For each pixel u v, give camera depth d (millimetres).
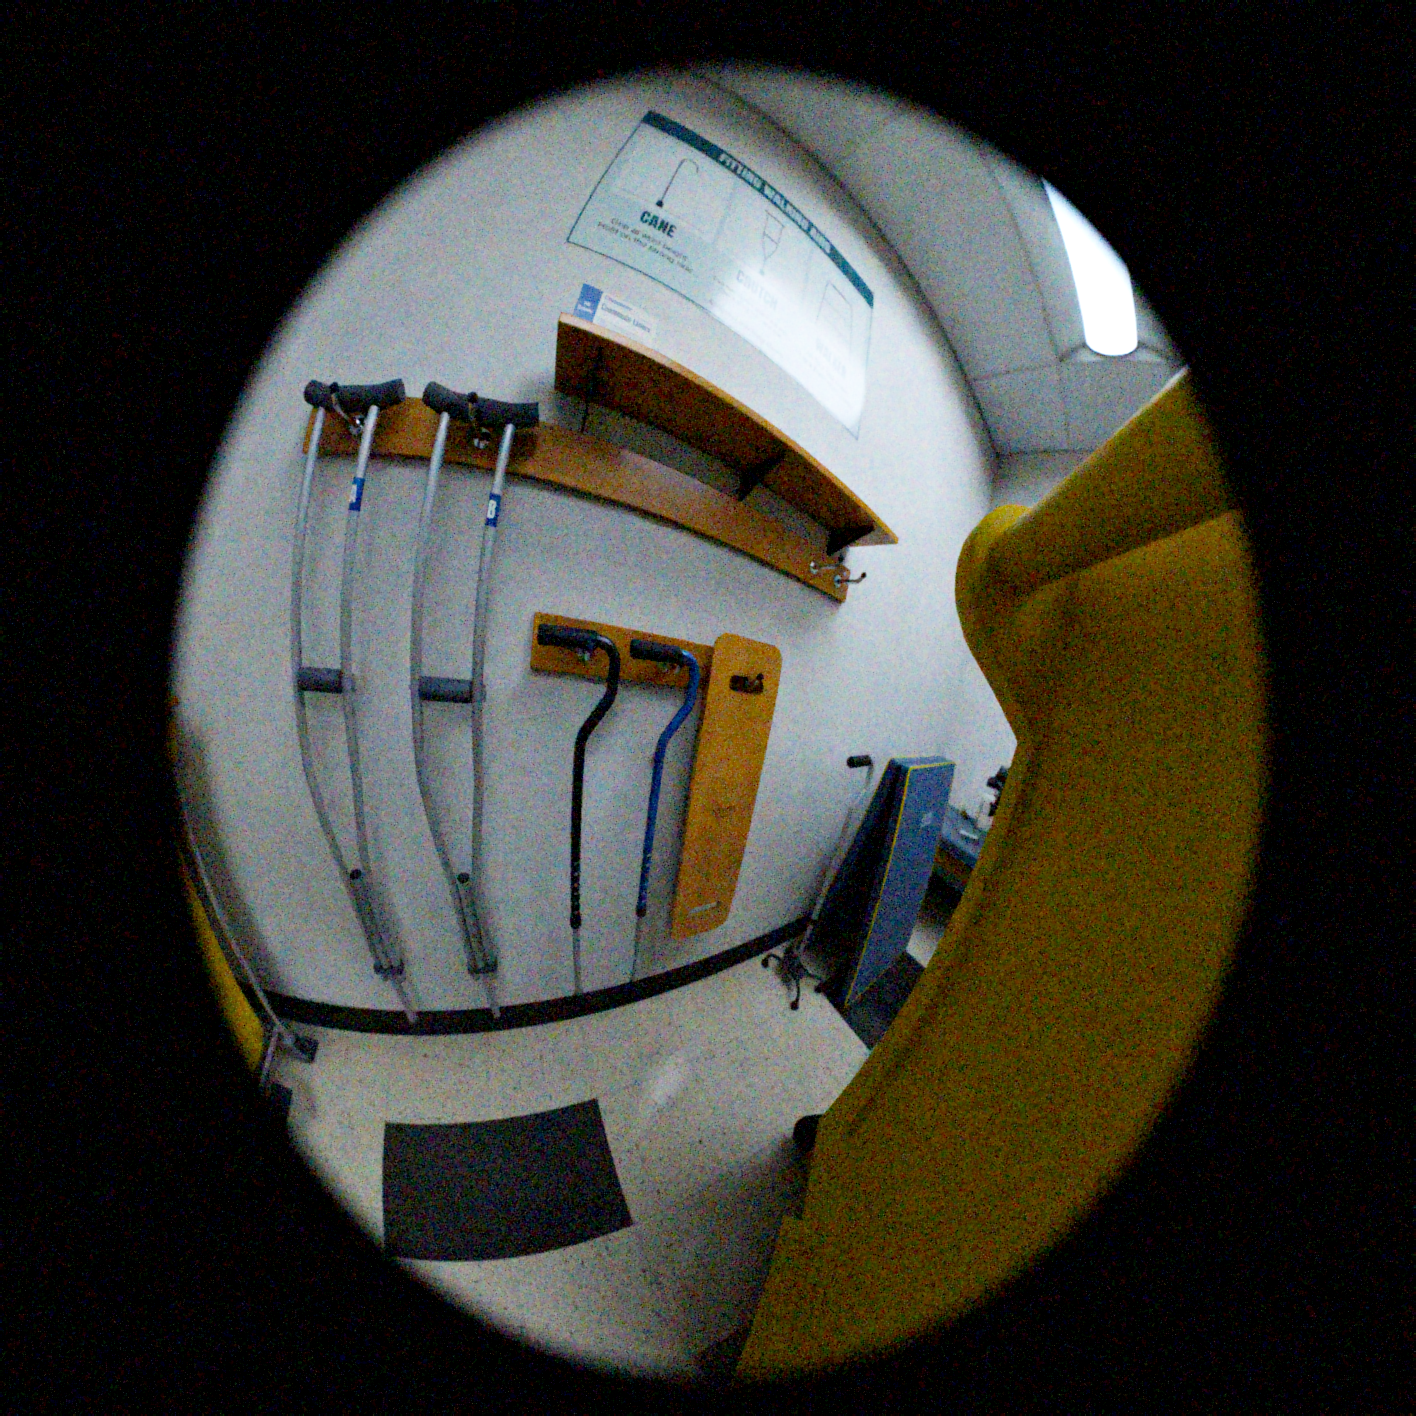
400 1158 212
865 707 1087
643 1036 774
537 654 492
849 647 948
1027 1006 173
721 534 608
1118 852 129
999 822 303
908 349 752
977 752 1596
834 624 883
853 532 712
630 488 493
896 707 1224
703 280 417
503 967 609
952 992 304
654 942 853
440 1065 459
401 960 415
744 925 1066
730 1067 739
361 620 320
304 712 250
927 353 809
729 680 718
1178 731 86
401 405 248
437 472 295
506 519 417
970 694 1649
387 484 288
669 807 750
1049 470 1074
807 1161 466
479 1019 594
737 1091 674
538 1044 644
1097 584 183
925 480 970
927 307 744
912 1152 210
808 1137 497
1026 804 272
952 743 1746
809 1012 950
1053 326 456
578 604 524
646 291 384
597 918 723
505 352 318
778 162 317
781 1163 498
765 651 695
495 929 579
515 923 604
